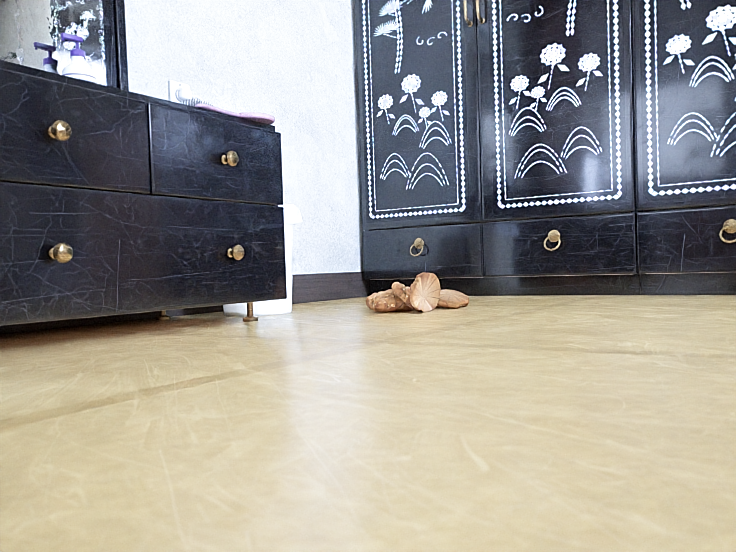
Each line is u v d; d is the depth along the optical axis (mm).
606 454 436
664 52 2124
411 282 2681
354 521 335
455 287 2577
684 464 411
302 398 654
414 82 2604
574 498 358
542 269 2350
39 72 1170
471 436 490
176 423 566
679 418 527
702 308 1597
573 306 1802
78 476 429
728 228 2038
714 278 2100
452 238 2534
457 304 1869
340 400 637
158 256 1344
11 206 1103
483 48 2447
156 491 393
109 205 1253
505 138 2411
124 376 838
